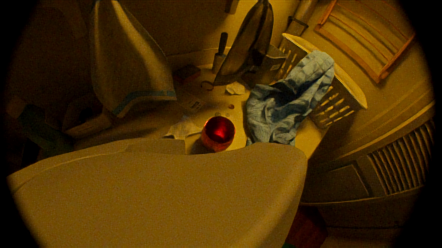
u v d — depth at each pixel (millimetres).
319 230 831
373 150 297
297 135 446
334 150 629
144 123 368
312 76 313
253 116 402
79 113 319
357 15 222
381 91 286
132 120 365
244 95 514
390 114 244
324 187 642
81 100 299
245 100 498
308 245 730
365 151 340
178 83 492
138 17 265
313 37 544
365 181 348
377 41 208
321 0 351
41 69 127
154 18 299
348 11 262
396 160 176
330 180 585
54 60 155
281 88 405
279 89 407
